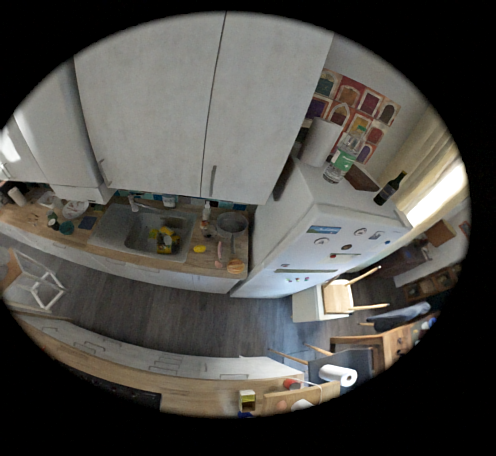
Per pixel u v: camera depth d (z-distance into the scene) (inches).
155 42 9.47
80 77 11.48
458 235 38.61
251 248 45.79
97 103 15.53
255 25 7.84
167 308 58.04
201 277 42.77
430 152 18.81
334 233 20.11
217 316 58.62
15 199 36.17
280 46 9.77
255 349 48.84
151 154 23.78
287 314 61.18
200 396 16.37
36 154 20.39
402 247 54.55
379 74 15.10
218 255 41.15
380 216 19.87
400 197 30.79
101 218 43.98
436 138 15.37
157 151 23.33
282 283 41.83
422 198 41.25
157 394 15.25
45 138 17.83
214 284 48.54
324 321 58.31
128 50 9.82
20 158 21.62
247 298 65.80
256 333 54.29
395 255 56.36
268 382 19.57
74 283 55.10
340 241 22.09
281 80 13.53
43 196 43.84
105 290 57.38
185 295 63.51
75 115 16.35
